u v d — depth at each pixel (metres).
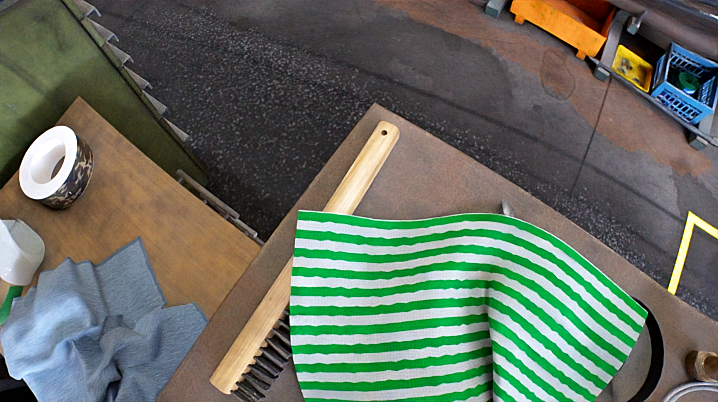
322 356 0.303
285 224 0.367
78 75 0.585
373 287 0.331
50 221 0.479
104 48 0.609
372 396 0.282
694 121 1.324
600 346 0.299
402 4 1.588
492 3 1.530
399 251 0.351
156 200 0.486
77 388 0.359
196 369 0.320
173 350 0.412
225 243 0.465
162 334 0.409
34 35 0.477
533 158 1.321
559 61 1.478
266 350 0.306
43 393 0.345
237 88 1.448
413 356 0.296
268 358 0.325
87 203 0.487
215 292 0.444
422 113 1.388
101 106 0.678
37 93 0.527
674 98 1.375
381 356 0.300
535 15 1.444
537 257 0.324
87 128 0.533
